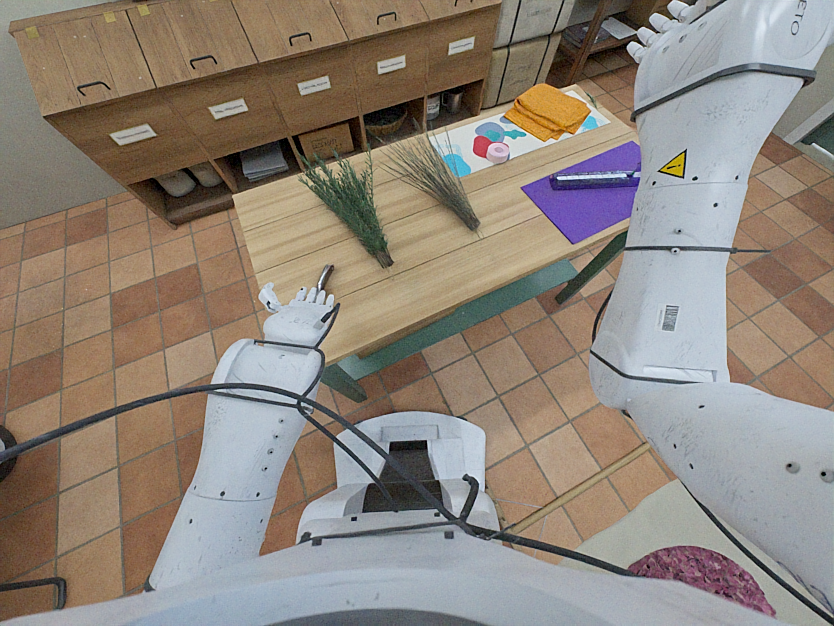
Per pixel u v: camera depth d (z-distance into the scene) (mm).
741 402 189
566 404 1405
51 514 1230
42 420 1388
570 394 1424
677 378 273
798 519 132
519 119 1016
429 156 867
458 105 2175
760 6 198
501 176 913
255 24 1379
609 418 1377
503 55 1909
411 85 1763
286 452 292
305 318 392
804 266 1724
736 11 205
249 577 107
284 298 737
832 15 206
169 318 1608
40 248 1813
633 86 2495
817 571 127
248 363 298
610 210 847
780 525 140
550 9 1794
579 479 1273
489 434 1351
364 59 1541
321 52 1435
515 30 1813
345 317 714
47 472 1296
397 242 808
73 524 1215
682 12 403
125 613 80
